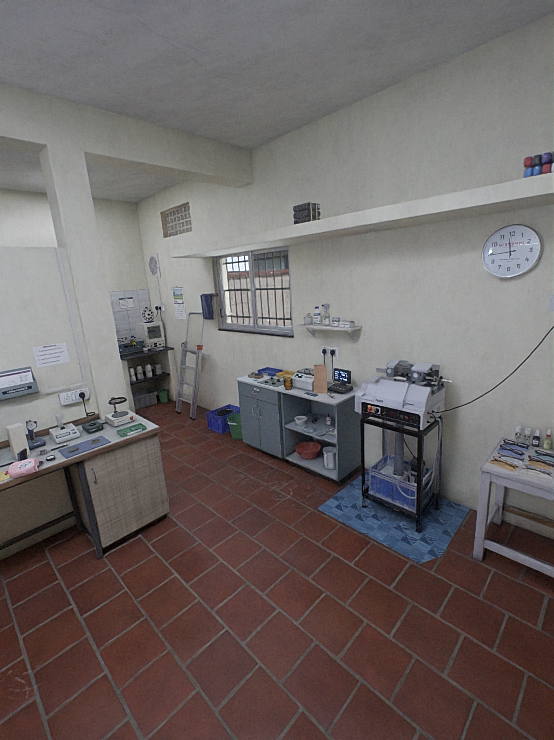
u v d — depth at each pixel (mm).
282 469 3401
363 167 2697
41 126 2263
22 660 1783
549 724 1406
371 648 1733
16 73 2026
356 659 1688
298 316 3499
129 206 5244
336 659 1695
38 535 2612
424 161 2388
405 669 1633
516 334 2234
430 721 1439
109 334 2737
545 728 1395
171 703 1559
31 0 1529
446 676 1596
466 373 2498
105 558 2424
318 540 2461
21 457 2079
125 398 2684
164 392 5486
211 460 3658
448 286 2455
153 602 2062
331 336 3266
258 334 3984
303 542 2451
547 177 1639
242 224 3774
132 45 1854
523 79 1946
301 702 1532
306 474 3288
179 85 2256
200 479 3319
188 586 2157
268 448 3581
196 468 3520
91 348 2657
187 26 1743
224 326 4456
